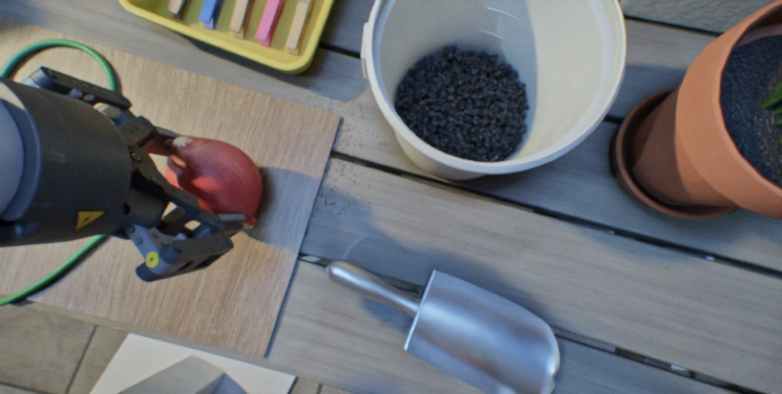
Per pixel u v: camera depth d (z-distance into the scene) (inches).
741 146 10.85
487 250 14.66
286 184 14.85
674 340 14.27
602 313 14.37
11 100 6.66
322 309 14.36
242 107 15.25
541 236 14.74
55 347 43.05
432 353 13.34
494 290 14.46
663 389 14.05
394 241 14.70
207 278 14.37
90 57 15.48
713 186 10.69
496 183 15.01
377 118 15.35
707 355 14.21
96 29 15.77
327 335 14.23
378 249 14.65
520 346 14.08
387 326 14.28
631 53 15.70
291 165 14.95
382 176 15.04
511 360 13.98
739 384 14.11
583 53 11.63
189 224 14.64
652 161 13.06
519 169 9.98
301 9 15.25
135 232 9.01
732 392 14.09
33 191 6.59
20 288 14.34
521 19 13.09
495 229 14.77
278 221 14.65
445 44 14.88
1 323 43.38
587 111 10.61
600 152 15.17
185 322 14.17
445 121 14.69
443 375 14.06
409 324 13.82
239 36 15.52
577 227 14.78
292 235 14.58
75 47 15.37
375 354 14.15
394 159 15.13
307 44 15.59
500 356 13.97
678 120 10.90
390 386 14.01
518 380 13.68
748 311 14.41
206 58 15.65
